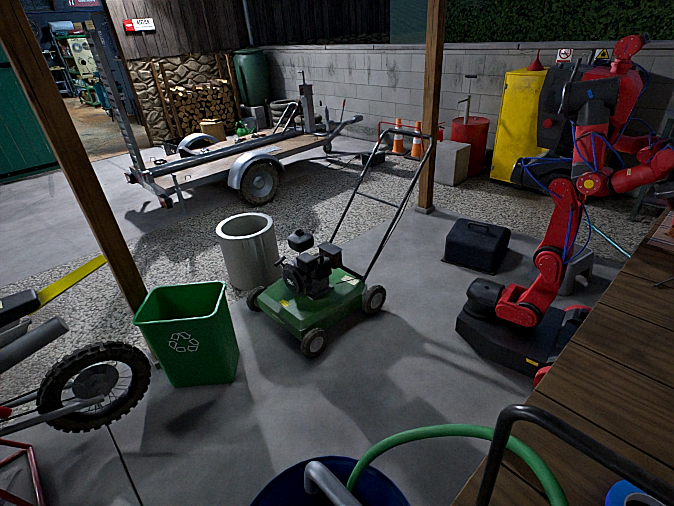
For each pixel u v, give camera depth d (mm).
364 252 3044
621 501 698
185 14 5923
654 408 876
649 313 1139
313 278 2138
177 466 1645
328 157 5214
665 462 774
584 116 1202
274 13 6884
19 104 4927
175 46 5986
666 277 1279
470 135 4017
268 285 2734
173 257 3177
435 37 2784
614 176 1203
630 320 1120
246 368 2092
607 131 1214
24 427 1436
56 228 3820
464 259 2737
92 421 1677
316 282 2225
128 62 5640
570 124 1363
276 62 6636
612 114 1206
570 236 1608
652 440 813
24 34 1299
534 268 2550
